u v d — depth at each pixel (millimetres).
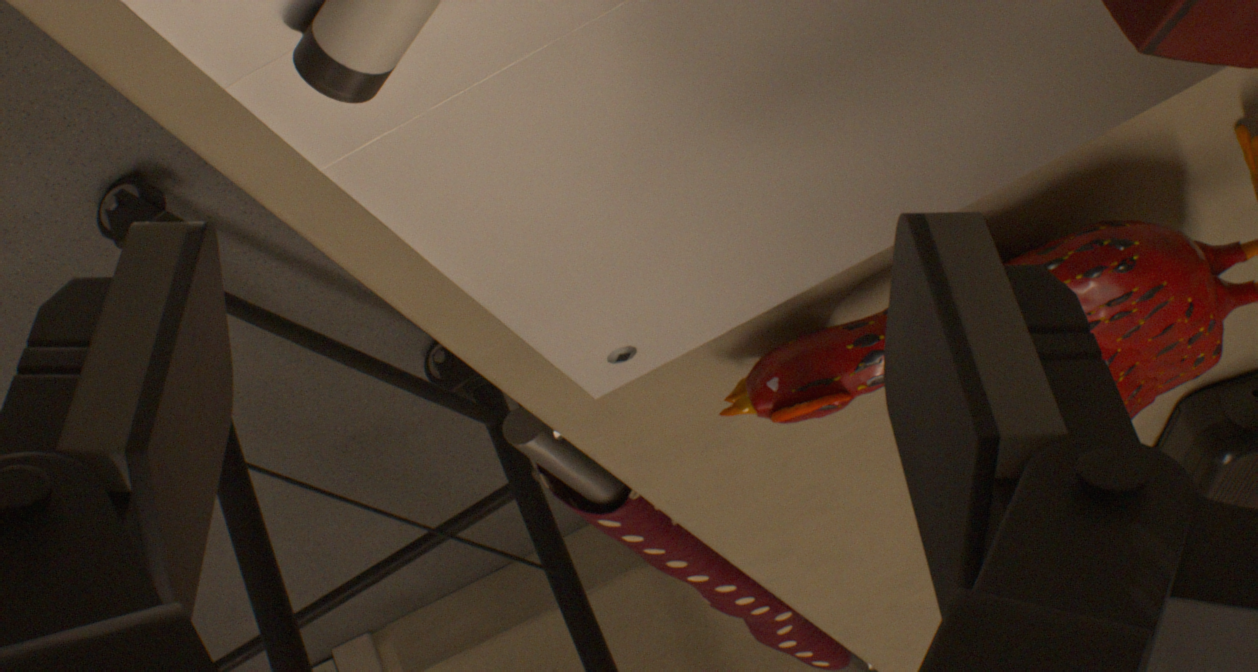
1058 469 141
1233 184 572
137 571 129
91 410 146
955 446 154
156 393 149
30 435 150
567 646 2542
